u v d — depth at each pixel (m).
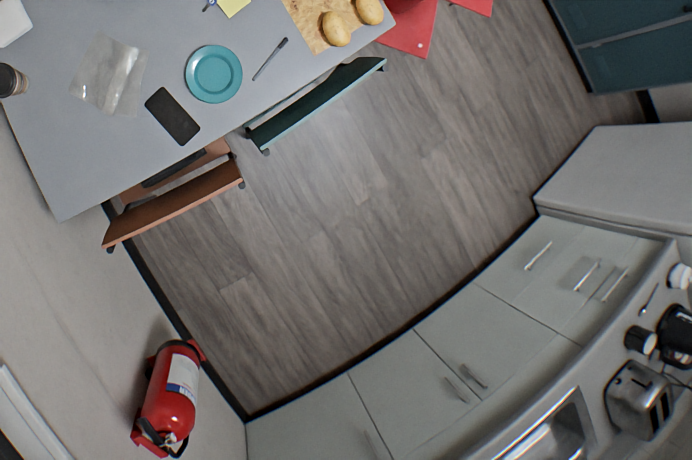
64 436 0.561
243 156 1.754
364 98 1.817
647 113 1.741
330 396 1.296
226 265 1.634
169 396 0.813
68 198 1.021
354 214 1.690
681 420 0.445
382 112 1.801
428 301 1.573
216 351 1.527
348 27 1.101
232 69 1.100
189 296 1.596
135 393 0.898
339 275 1.620
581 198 1.345
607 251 1.042
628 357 0.691
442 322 1.368
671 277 0.730
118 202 1.697
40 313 0.802
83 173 1.039
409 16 1.896
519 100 1.807
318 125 1.788
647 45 1.307
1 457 0.452
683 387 0.540
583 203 1.307
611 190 1.225
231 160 1.165
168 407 0.774
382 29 1.141
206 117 1.081
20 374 0.599
